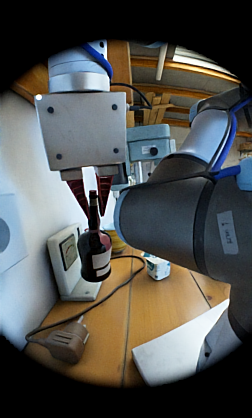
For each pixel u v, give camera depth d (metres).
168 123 3.947
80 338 0.175
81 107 0.143
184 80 2.273
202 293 0.275
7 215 0.160
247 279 0.083
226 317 0.115
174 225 0.117
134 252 0.492
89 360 0.172
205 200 0.103
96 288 0.311
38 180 0.286
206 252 0.099
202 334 0.175
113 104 0.150
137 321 0.232
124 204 0.174
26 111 0.251
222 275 0.098
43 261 0.279
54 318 0.249
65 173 0.179
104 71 0.135
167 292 0.292
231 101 0.208
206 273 0.113
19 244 0.175
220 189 0.098
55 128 0.144
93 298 0.287
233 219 0.084
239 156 4.281
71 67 0.117
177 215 0.116
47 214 0.308
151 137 0.757
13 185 0.221
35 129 0.280
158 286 0.314
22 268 0.223
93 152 0.170
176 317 0.230
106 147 0.172
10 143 0.215
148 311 0.251
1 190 0.197
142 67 2.094
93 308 0.270
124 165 0.823
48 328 0.215
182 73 2.102
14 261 0.163
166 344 0.170
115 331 0.217
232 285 0.104
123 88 0.409
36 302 0.241
